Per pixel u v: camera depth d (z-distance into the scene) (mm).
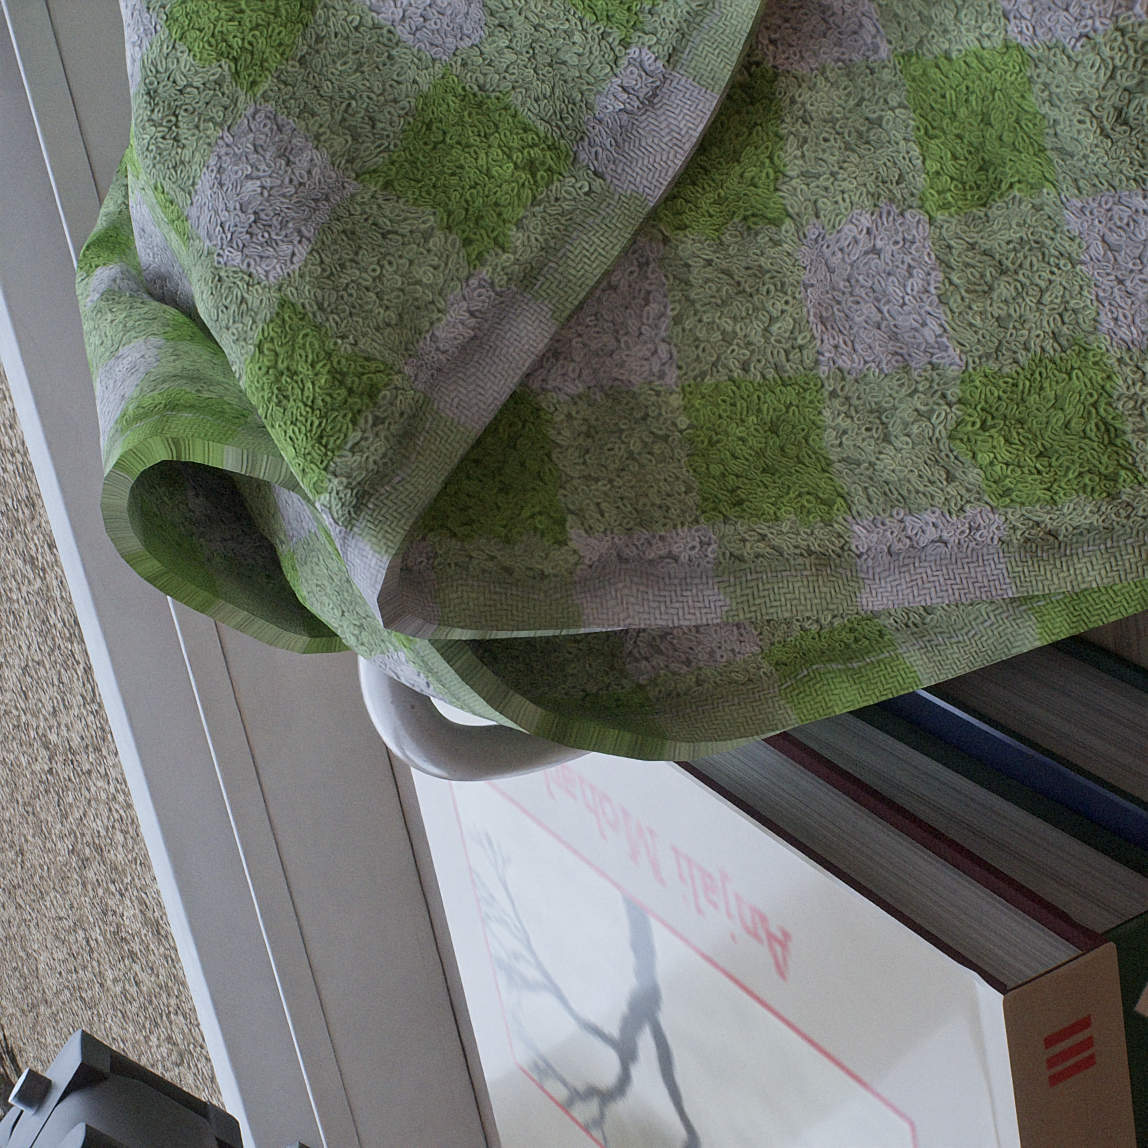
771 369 375
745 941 456
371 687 430
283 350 383
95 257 479
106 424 420
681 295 378
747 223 372
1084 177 343
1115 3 329
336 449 379
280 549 432
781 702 405
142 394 412
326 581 418
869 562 380
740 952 460
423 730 426
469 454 391
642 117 368
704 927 470
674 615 389
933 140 355
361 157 382
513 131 377
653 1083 522
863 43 356
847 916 416
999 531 370
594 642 412
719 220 374
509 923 565
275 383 383
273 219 383
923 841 425
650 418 384
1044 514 367
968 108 350
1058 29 334
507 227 378
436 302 379
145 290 471
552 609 389
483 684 399
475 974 599
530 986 568
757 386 377
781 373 375
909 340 363
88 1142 163
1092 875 423
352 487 378
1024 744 444
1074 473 362
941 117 353
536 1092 591
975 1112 402
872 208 362
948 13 344
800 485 380
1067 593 378
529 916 551
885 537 378
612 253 376
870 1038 425
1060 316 353
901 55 353
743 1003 467
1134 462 359
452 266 379
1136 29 329
